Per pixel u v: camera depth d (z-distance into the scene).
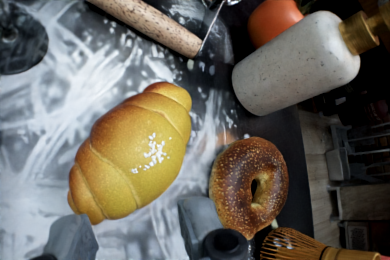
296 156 0.293
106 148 0.129
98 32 0.184
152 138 0.135
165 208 0.183
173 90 0.170
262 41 0.258
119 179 0.128
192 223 0.069
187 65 0.228
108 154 0.128
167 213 0.183
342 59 0.161
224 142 0.231
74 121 0.159
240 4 0.306
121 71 0.188
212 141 0.222
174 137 0.149
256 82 0.224
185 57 0.229
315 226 1.686
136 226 0.167
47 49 0.158
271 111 0.250
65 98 0.159
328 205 1.849
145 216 0.173
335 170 1.879
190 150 0.208
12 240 0.121
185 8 0.244
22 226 0.126
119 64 0.188
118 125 0.133
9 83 0.139
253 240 0.224
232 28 0.281
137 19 0.184
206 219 0.070
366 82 1.286
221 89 0.245
